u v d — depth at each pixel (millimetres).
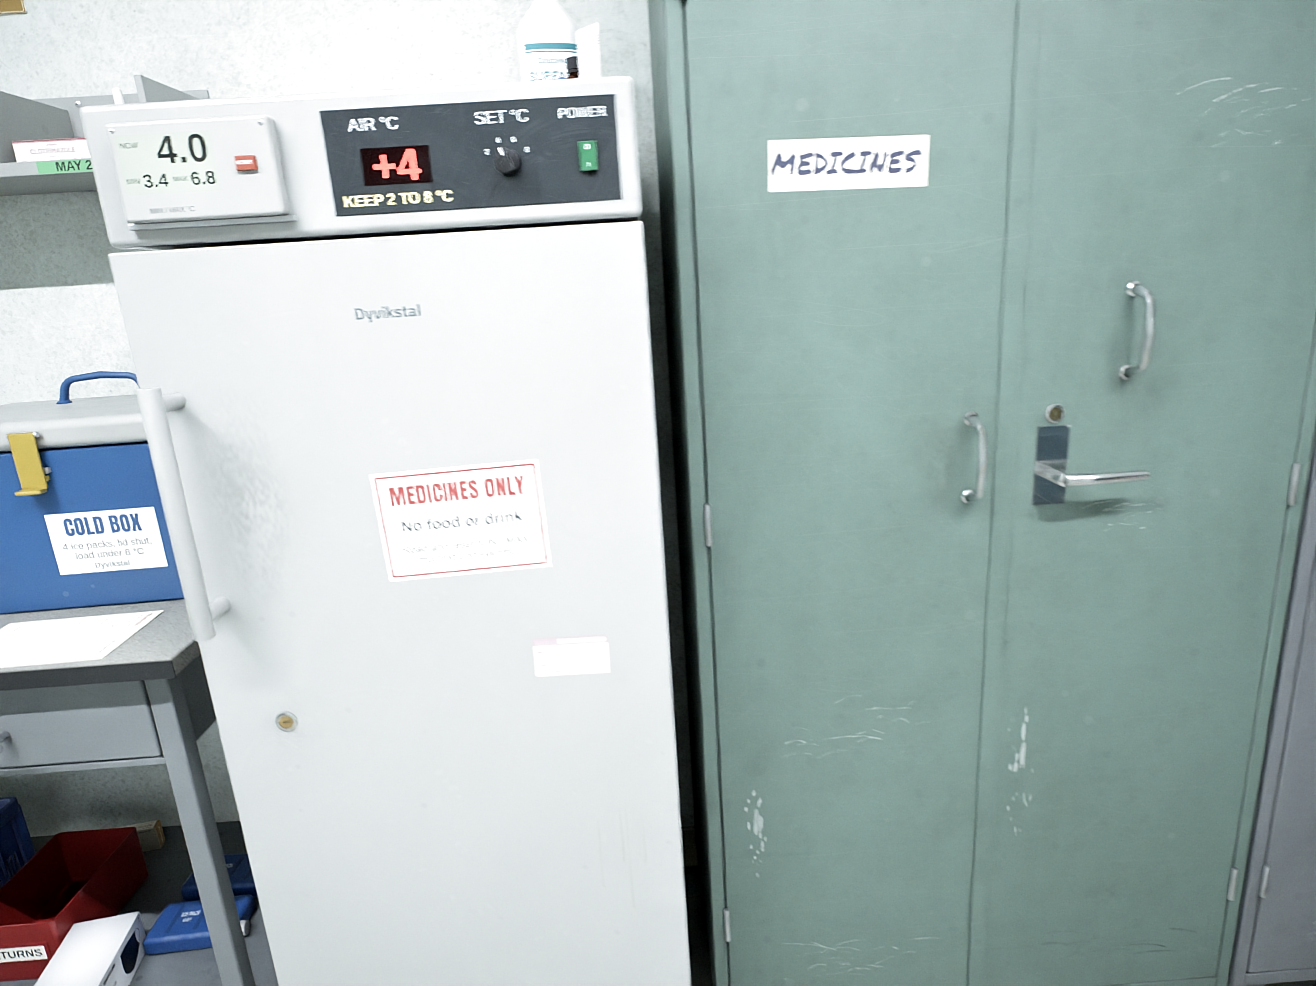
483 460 910
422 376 883
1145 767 1255
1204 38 982
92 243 1433
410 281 856
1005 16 967
